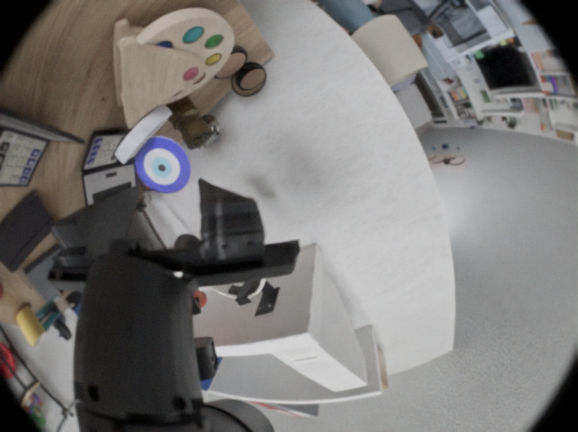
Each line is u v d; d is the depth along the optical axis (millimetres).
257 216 87
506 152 1162
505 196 943
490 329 496
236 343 306
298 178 423
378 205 412
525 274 455
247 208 87
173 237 577
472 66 1224
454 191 1652
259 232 81
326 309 379
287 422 815
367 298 535
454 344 638
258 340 283
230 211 85
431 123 3884
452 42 1090
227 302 490
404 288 496
